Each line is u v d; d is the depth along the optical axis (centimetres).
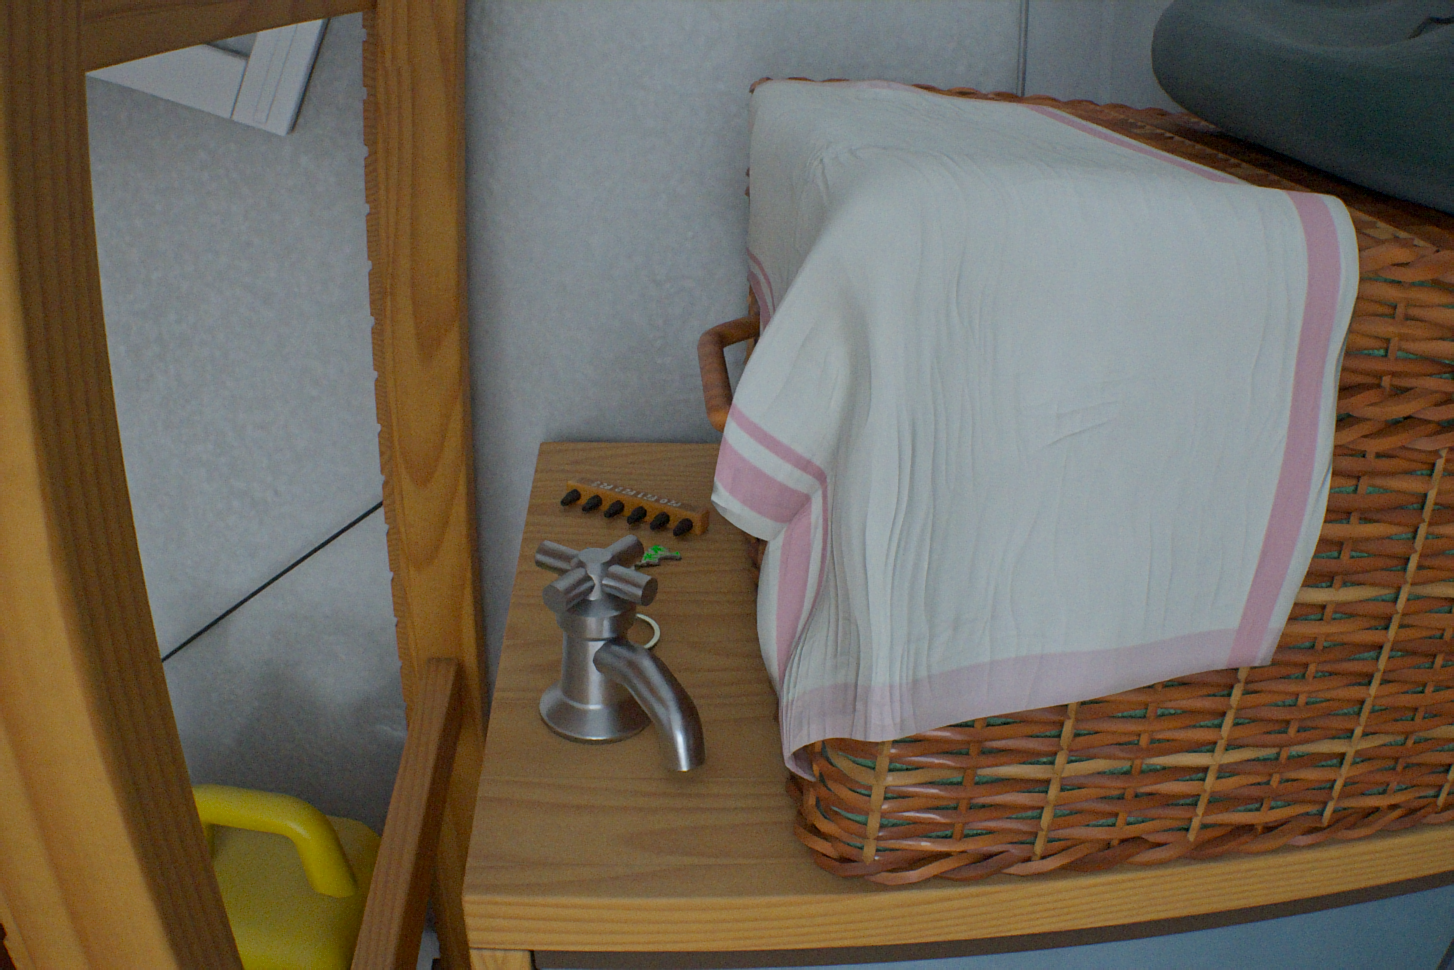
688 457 69.4
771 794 41.9
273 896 60.3
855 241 27.7
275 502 73.7
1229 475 31.0
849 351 29.8
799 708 32.4
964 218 28.2
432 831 61.2
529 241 68.0
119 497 20.1
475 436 72.7
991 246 28.3
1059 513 30.5
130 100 62.5
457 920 82.0
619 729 44.2
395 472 67.5
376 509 72.2
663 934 37.3
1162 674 32.9
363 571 76.0
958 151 36.6
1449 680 36.7
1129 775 36.8
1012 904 37.8
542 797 41.2
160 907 21.0
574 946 37.4
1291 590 32.5
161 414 70.6
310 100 63.6
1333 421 30.4
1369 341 31.1
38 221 16.3
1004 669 30.9
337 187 65.8
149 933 21.0
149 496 72.9
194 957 22.5
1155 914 38.7
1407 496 33.4
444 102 59.2
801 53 64.4
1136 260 28.6
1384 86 32.8
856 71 64.9
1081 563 31.0
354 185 65.9
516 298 69.3
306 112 63.9
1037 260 28.6
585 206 67.3
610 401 72.3
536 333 70.3
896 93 51.5
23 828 19.8
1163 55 47.3
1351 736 37.4
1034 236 28.5
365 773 82.6
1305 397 30.1
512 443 73.1
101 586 19.2
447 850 79.1
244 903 59.4
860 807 36.6
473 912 36.6
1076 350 29.2
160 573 75.2
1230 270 28.6
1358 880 39.3
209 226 66.1
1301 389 30.1
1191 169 37.8
